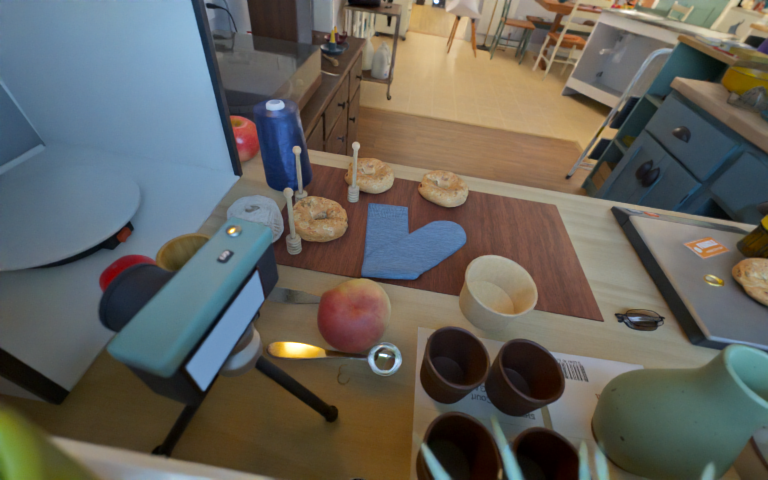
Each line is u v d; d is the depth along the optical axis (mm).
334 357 358
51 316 362
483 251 515
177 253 332
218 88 472
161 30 435
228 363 255
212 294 193
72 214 417
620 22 3091
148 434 298
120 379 328
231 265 209
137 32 440
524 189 661
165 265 315
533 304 382
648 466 272
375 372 346
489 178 2315
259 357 273
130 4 418
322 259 466
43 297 377
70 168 480
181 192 533
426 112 3003
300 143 519
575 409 357
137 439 295
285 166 523
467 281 394
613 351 416
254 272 229
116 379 328
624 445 285
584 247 554
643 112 1954
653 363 410
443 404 345
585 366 395
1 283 384
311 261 461
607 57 3699
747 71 1303
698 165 1206
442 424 289
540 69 4435
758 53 1448
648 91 1873
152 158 589
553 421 345
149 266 223
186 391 190
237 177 577
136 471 110
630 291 493
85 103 528
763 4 4206
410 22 5596
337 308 331
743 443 241
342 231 489
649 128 1479
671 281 467
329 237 478
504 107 3306
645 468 276
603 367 397
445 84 3593
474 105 3254
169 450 280
